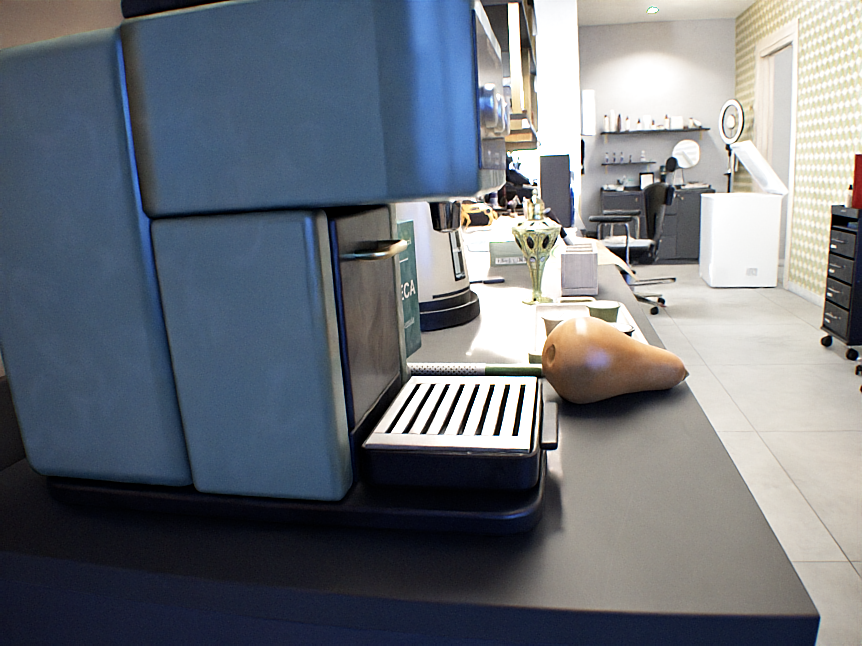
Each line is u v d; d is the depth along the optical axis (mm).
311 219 268
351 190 259
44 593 306
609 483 345
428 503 298
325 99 251
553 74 4934
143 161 273
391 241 359
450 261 730
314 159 258
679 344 3694
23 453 411
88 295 296
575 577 265
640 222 6565
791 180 4897
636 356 450
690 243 6522
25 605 312
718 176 6669
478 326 723
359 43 243
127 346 299
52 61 269
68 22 469
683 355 3476
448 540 300
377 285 358
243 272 277
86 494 328
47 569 295
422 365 551
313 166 259
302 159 259
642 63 6524
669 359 467
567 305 743
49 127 277
